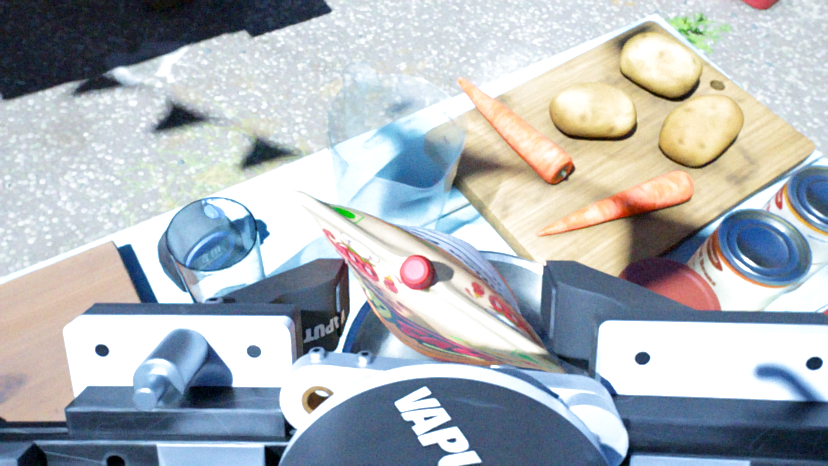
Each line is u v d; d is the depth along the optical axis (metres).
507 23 2.020
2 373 0.553
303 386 0.109
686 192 0.675
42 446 0.125
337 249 0.204
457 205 0.703
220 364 0.129
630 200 0.665
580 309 0.173
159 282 0.628
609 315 0.129
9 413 0.536
